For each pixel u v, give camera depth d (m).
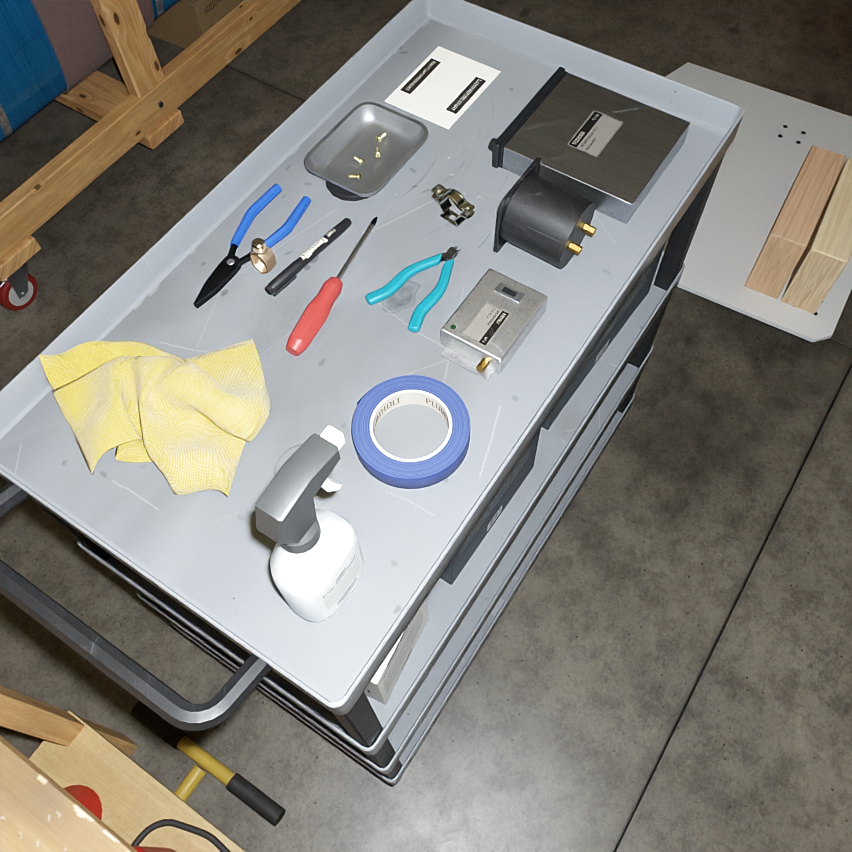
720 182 2.001
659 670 1.515
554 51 1.065
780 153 2.044
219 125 2.255
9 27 1.654
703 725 1.466
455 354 0.858
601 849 1.374
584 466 1.534
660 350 1.861
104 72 2.375
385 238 0.940
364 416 0.798
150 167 2.182
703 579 1.597
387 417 0.825
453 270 0.915
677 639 1.542
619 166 0.942
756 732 1.458
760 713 1.474
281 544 0.604
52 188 1.827
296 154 1.010
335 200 0.971
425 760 1.448
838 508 1.663
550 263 0.893
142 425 0.783
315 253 0.920
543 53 1.077
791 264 1.724
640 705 1.485
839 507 1.664
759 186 1.992
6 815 0.690
